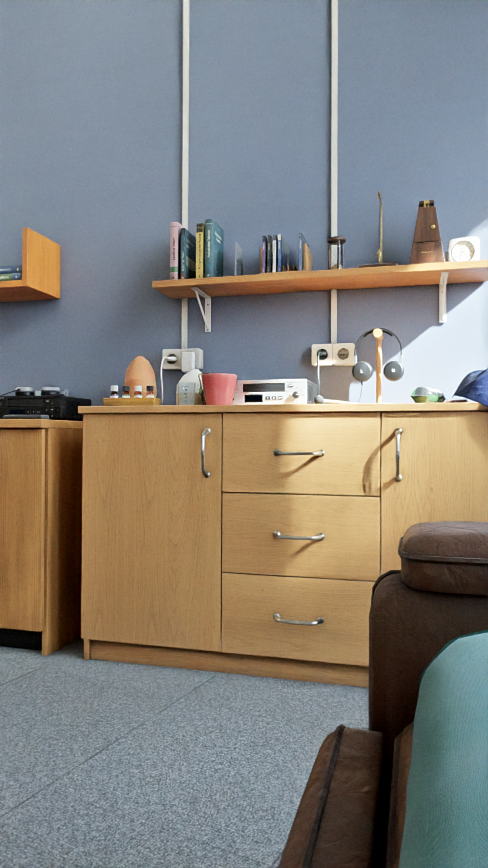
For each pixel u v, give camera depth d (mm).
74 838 1116
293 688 1792
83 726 1550
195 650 1934
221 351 2323
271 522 1846
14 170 2561
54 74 2521
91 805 1217
